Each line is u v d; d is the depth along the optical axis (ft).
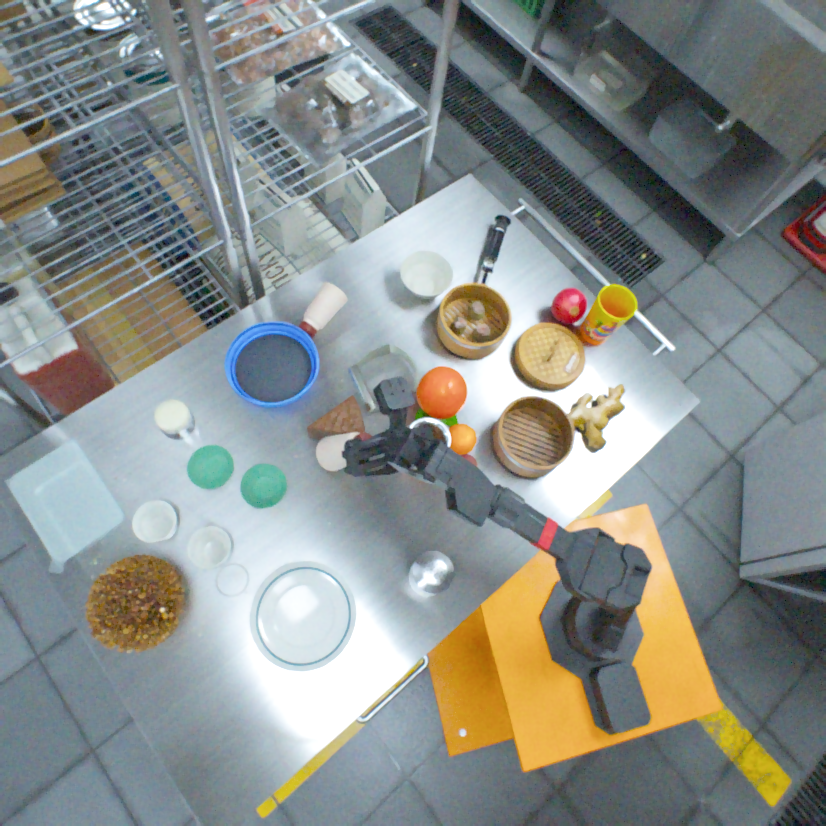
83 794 5.111
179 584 3.266
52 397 4.036
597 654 3.751
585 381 4.196
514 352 4.222
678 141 7.985
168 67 2.544
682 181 7.712
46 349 3.703
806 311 7.954
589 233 8.536
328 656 3.310
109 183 7.433
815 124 6.030
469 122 8.599
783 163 8.048
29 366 3.724
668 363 7.406
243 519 3.588
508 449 3.717
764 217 7.692
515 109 8.792
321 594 3.462
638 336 7.509
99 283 5.307
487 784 5.471
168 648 3.279
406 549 3.625
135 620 3.028
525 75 8.669
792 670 6.153
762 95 6.266
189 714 3.170
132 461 3.646
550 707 3.852
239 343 3.966
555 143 8.617
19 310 3.698
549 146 8.581
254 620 3.337
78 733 5.276
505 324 4.176
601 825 5.442
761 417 7.259
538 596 4.112
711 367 7.453
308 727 3.208
